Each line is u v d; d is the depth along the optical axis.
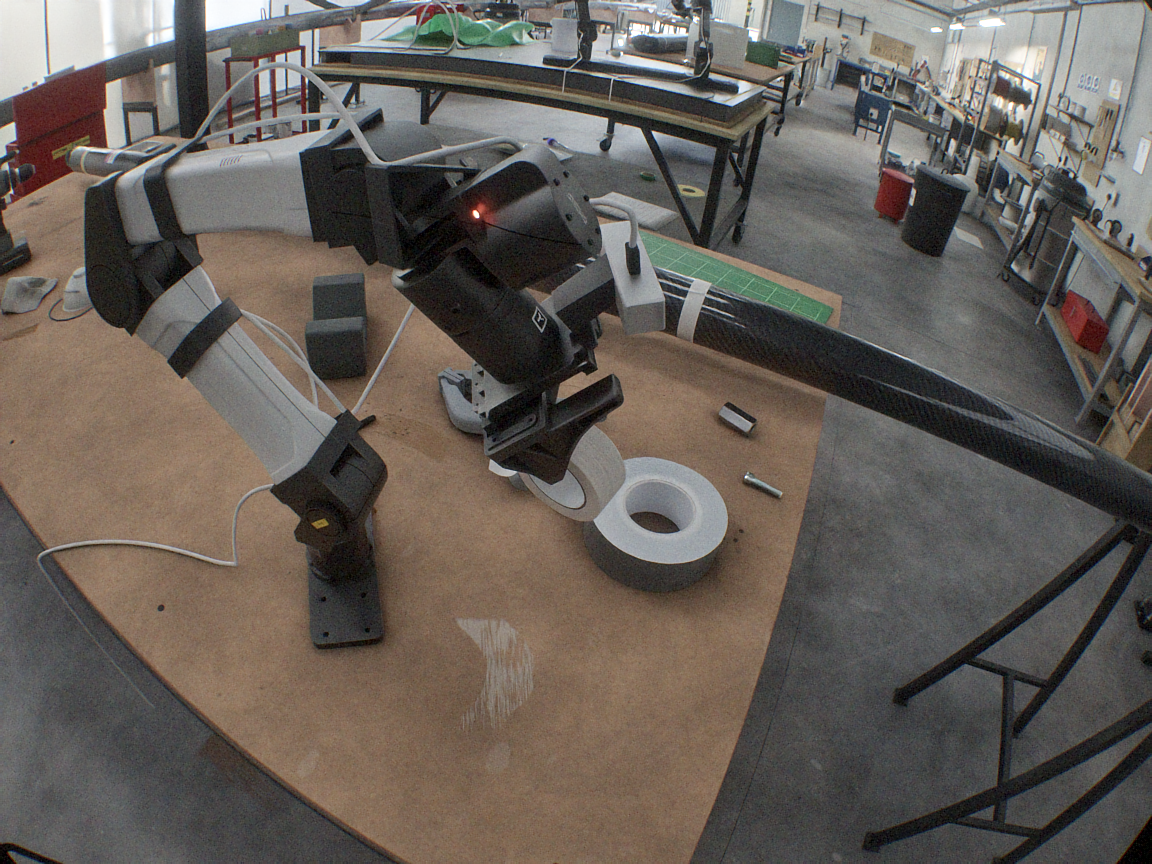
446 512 0.674
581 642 0.568
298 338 0.897
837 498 2.080
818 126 7.928
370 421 0.766
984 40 8.445
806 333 0.813
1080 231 3.042
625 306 0.361
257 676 0.488
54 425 0.682
